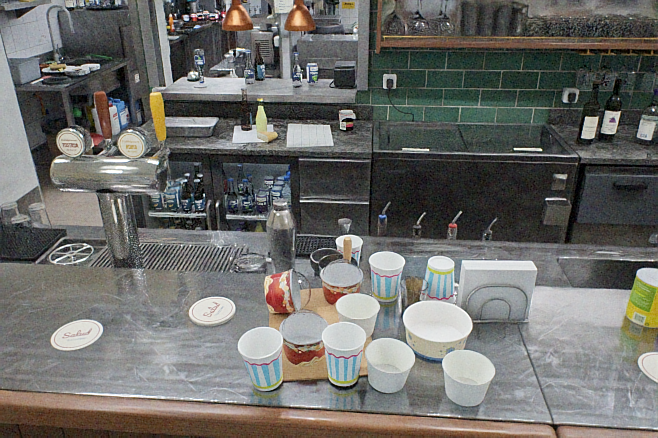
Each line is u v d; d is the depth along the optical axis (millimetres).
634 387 995
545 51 2885
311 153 2640
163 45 3095
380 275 1205
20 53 4632
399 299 1249
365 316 1164
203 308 1207
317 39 4465
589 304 1228
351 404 961
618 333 1135
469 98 3026
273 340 1005
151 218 3055
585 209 2642
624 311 1204
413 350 1084
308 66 3151
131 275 1347
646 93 2932
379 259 1262
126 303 1240
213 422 936
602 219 2657
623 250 1749
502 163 2593
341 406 957
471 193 2673
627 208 2621
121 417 950
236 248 1715
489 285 1131
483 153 2590
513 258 1707
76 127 1316
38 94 4901
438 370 1038
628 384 1002
